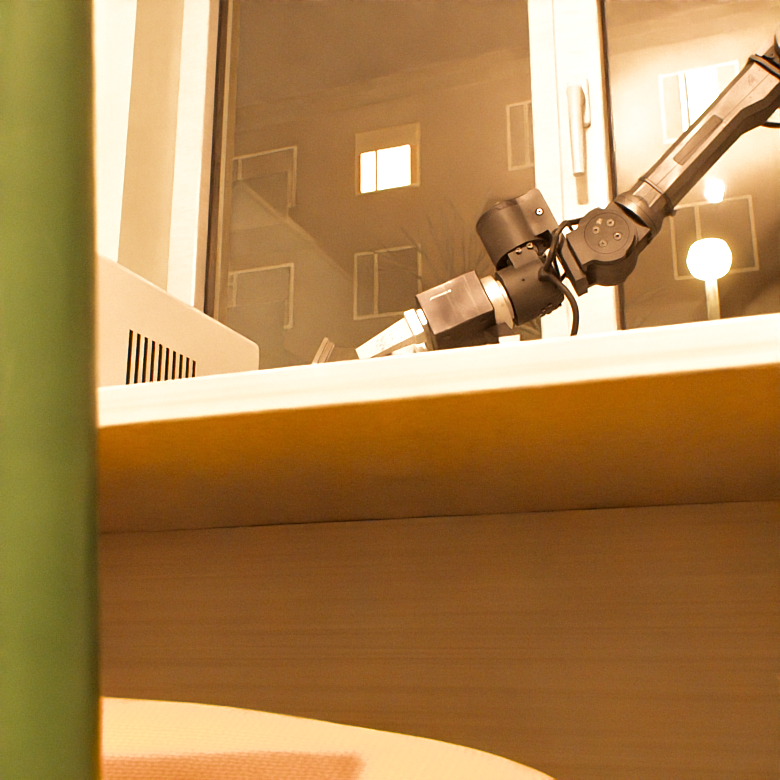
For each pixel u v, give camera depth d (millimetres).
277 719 525
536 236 959
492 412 509
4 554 214
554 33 1320
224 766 488
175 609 999
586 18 1307
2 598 213
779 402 490
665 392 470
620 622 845
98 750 226
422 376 482
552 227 957
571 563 871
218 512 892
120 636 1014
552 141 1306
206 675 969
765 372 435
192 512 891
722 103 948
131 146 1419
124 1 1477
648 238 948
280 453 616
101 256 864
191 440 575
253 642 960
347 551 948
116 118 1426
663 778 804
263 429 547
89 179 240
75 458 225
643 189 944
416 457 631
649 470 683
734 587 819
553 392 469
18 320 222
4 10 232
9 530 215
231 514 907
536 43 1350
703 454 626
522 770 483
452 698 879
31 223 225
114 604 1025
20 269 223
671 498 818
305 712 924
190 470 675
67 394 225
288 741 503
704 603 825
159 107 1500
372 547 940
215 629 978
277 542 977
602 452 618
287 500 819
